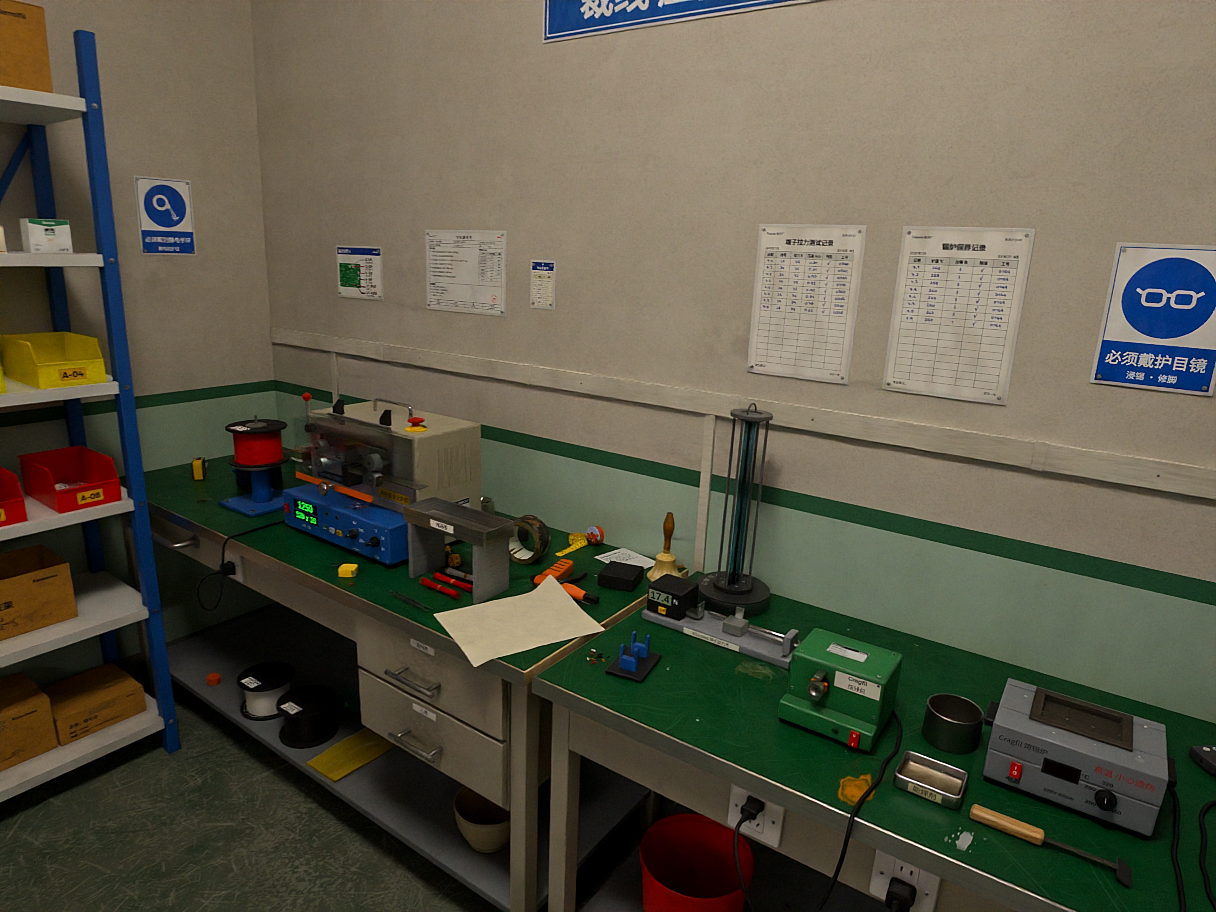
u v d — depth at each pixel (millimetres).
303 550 1801
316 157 2325
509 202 1914
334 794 2062
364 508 1800
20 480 2099
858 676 1136
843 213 1442
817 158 1450
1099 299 1228
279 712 2008
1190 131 1117
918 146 1343
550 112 1789
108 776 2081
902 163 1364
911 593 1507
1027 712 1072
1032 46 1213
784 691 1288
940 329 1378
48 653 2237
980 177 1295
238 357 2570
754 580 1653
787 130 1473
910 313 1404
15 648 1825
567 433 1949
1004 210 1284
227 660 2429
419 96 2024
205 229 2398
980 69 1263
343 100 2204
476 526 1634
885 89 1356
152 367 2343
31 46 1672
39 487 1907
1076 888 885
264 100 2425
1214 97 1092
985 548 1408
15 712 1908
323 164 2312
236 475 2249
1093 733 1019
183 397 2440
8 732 1902
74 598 1981
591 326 1839
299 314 2532
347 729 2108
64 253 1792
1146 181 1161
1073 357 1266
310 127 2315
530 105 1818
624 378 1812
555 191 1824
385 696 1608
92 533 2241
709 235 1613
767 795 1067
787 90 1458
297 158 2381
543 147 1820
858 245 1435
